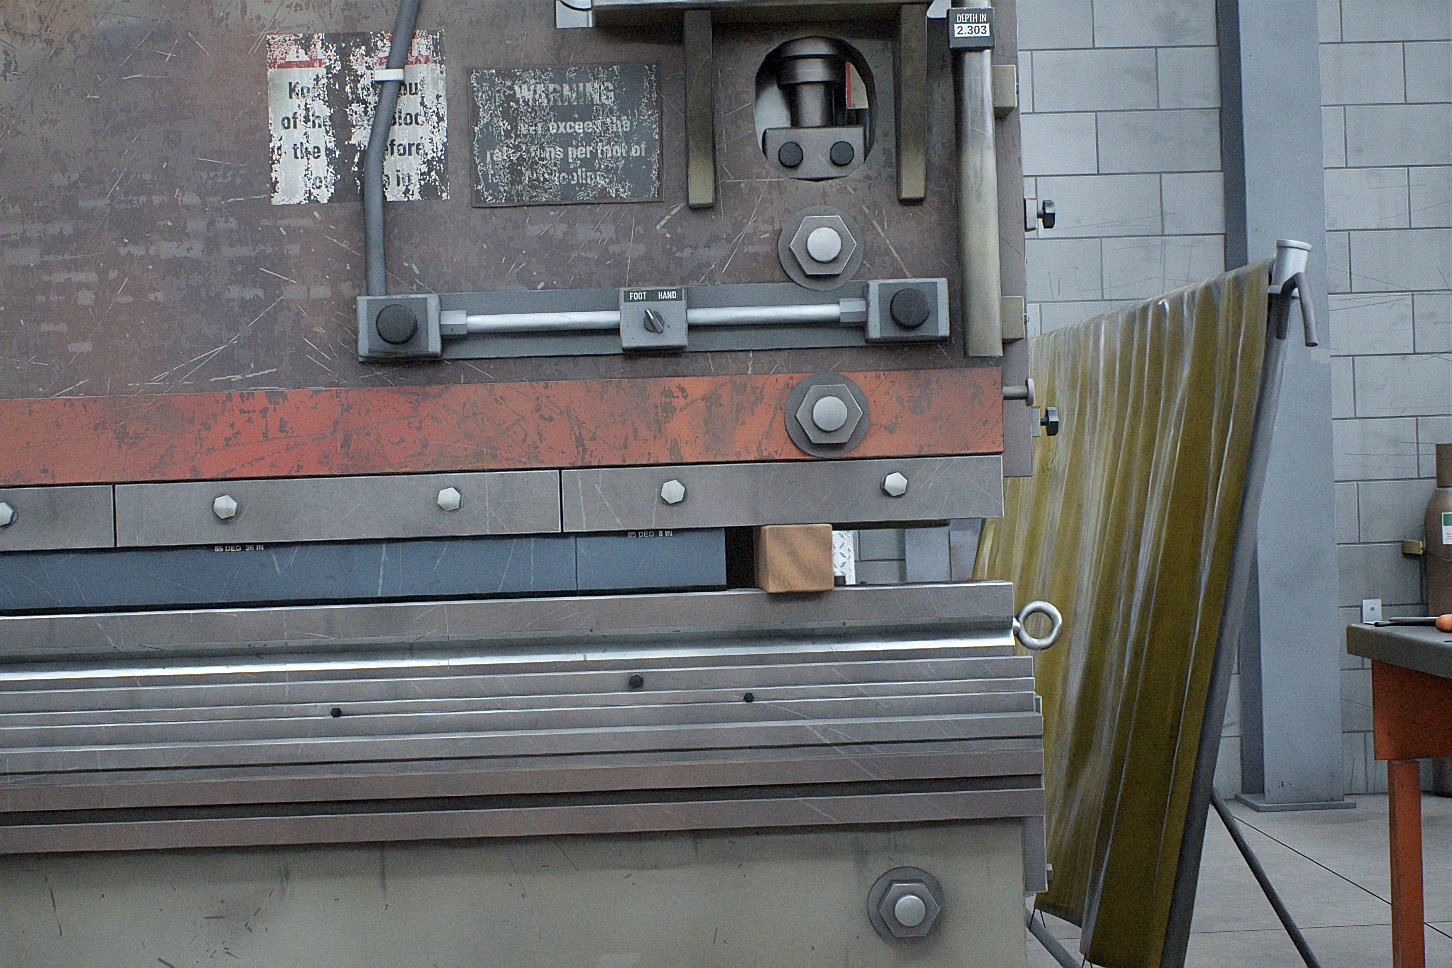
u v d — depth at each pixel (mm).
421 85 3651
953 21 3599
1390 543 8738
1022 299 3728
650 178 3660
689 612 3649
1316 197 8421
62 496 3635
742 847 3626
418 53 3651
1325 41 8725
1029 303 8691
